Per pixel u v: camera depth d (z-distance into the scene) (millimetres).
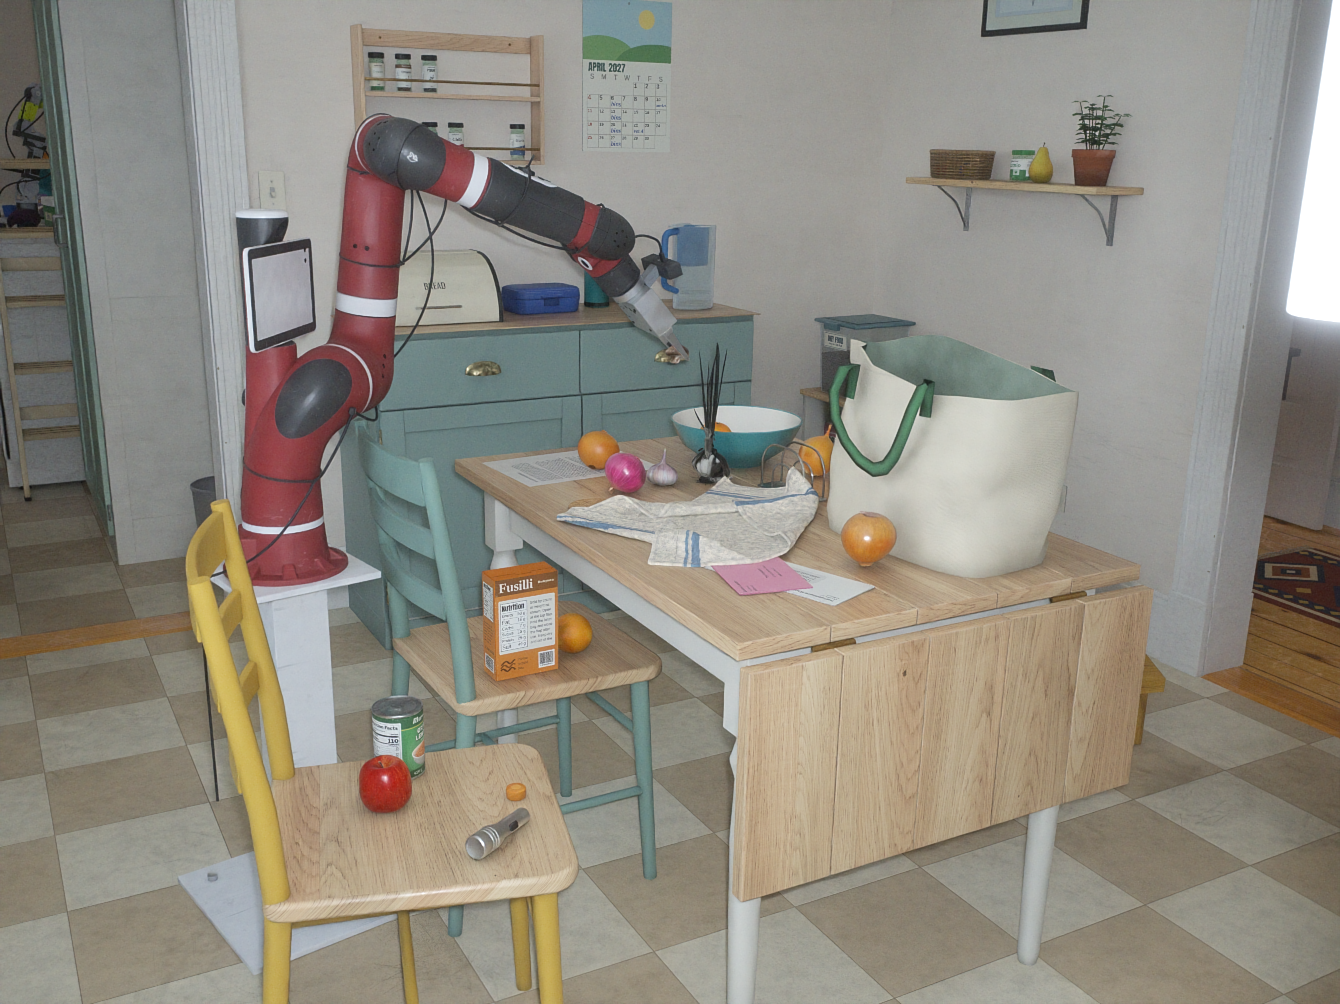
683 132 4043
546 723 2711
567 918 2360
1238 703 3333
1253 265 3187
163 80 3913
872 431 2036
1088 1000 2162
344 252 2233
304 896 1627
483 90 3702
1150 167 3451
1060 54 3678
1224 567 3422
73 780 2821
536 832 1787
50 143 4447
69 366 4876
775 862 1766
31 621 3719
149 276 4035
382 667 3449
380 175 2072
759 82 4128
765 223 4273
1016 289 3943
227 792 2783
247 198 3446
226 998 2124
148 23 3855
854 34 4254
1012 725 1931
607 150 3930
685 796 2806
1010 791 1967
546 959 1732
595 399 3654
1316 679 3495
